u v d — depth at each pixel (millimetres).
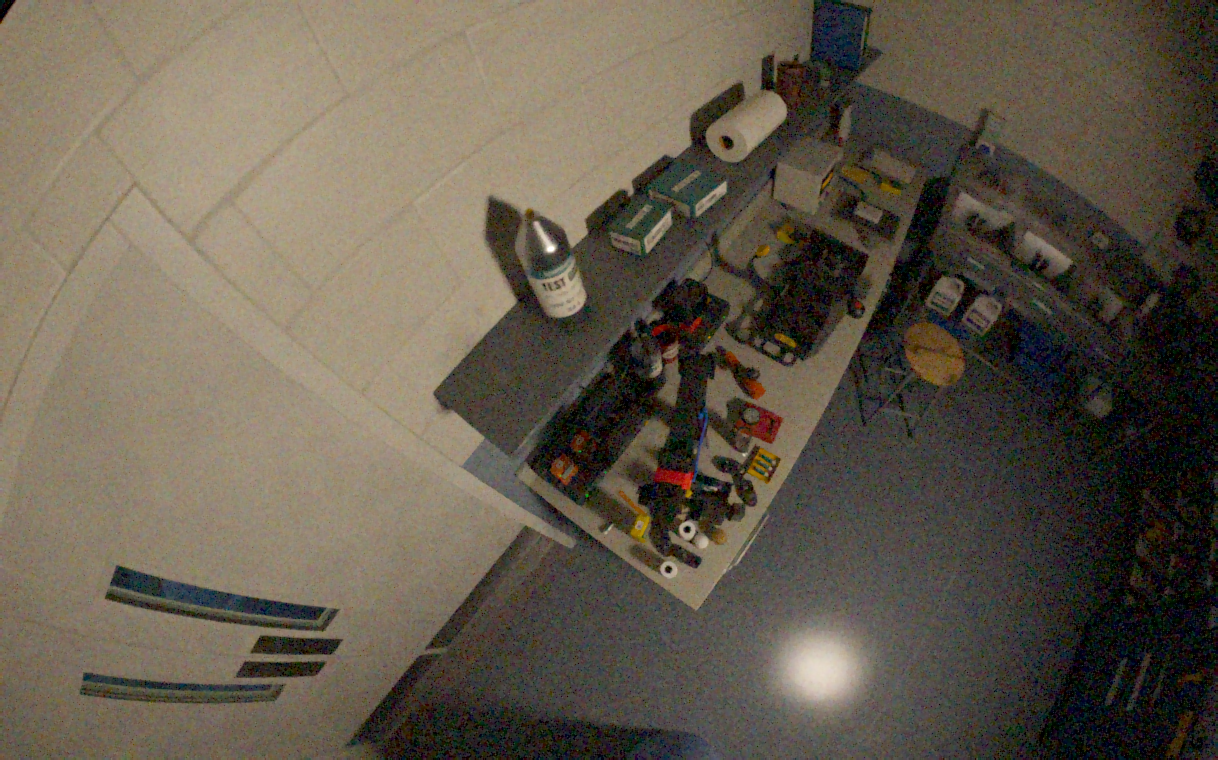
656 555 1200
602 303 864
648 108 869
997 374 2099
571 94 684
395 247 597
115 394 373
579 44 616
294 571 880
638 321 1155
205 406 542
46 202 129
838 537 1910
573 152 783
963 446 1965
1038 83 968
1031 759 1037
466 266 739
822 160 1570
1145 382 1067
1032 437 1876
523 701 1776
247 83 278
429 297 708
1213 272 595
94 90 118
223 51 227
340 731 1394
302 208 437
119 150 188
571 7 546
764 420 1303
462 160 603
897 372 2037
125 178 212
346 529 993
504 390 807
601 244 944
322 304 539
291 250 455
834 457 2092
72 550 319
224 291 389
